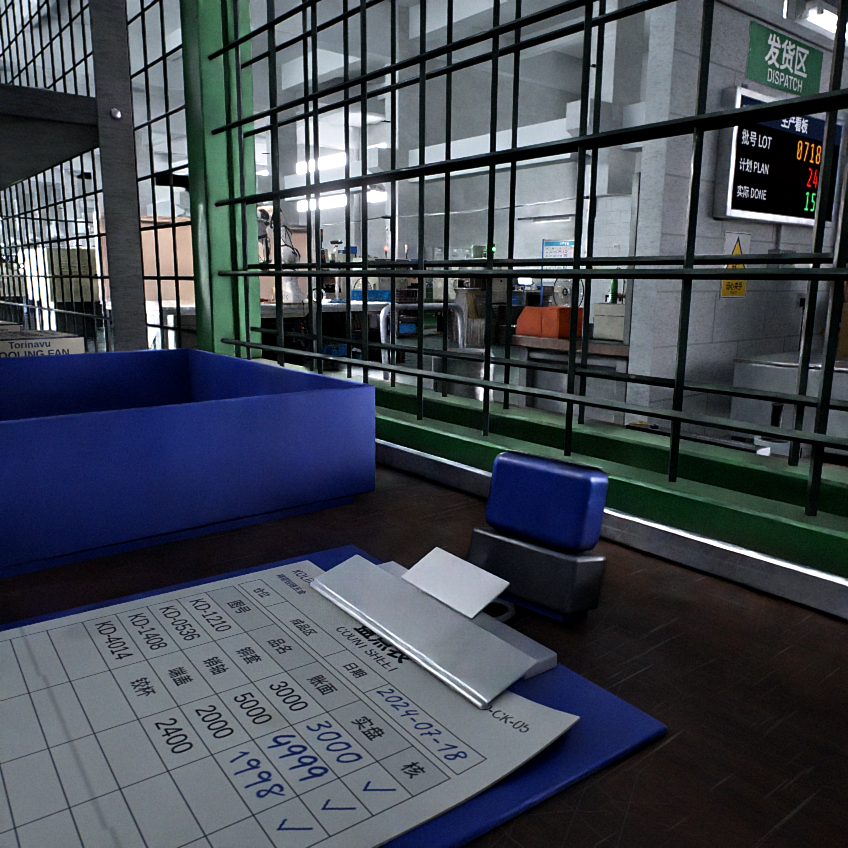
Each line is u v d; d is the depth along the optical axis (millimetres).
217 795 164
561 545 252
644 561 314
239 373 510
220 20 629
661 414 321
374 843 151
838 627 255
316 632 241
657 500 320
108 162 784
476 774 171
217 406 335
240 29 678
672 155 2559
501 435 420
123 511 316
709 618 261
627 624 256
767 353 3208
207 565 305
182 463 329
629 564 310
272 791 166
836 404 307
